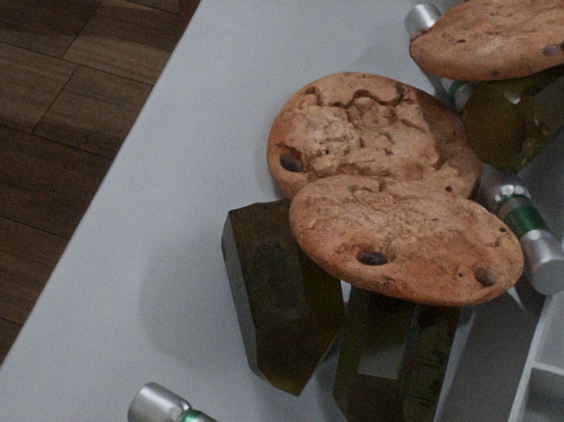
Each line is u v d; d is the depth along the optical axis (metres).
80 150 0.996
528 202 0.442
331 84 0.477
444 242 0.406
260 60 0.493
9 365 0.424
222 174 0.465
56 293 0.438
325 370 0.432
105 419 0.413
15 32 1.071
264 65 0.492
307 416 0.423
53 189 0.976
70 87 1.033
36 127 1.012
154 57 1.045
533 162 0.474
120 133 1.003
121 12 1.075
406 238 0.403
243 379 0.430
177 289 0.440
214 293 0.442
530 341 0.433
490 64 0.440
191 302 0.438
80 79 1.037
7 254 0.946
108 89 1.029
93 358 0.424
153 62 1.042
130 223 0.452
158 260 0.444
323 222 0.402
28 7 1.086
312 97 0.474
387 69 0.502
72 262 0.445
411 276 0.392
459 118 0.475
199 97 0.483
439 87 0.497
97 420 0.413
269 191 0.466
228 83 0.486
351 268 0.391
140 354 0.426
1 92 1.035
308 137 0.464
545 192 0.467
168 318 0.434
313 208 0.408
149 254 0.445
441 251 0.404
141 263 0.443
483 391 0.424
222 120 0.477
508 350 0.432
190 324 0.435
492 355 0.431
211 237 0.452
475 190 0.461
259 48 0.496
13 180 0.984
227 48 0.496
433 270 0.398
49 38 1.064
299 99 0.475
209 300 0.440
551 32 0.443
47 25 1.073
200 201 0.458
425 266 0.397
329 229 0.400
